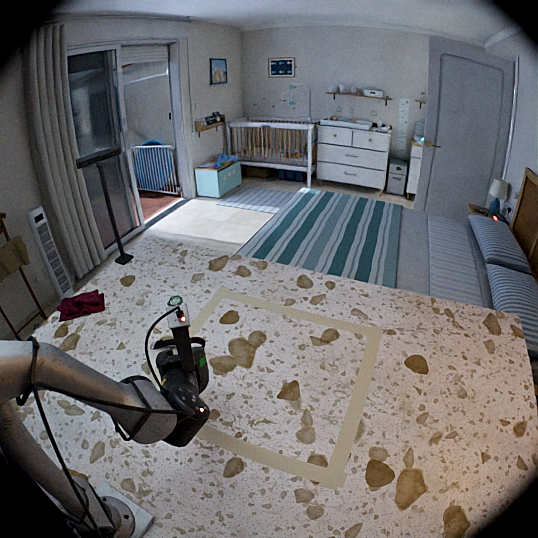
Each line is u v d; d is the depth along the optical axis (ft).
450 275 4.929
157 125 13.333
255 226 10.759
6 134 4.661
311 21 10.814
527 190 5.493
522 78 5.210
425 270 5.155
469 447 1.526
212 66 11.446
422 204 9.502
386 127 12.113
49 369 0.624
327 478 1.527
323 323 2.710
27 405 1.731
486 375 2.026
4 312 5.606
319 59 12.006
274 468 1.606
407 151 12.806
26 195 5.830
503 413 1.677
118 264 3.556
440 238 6.039
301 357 2.396
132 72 12.094
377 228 6.454
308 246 5.861
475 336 2.415
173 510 1.300
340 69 11.926
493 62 5.818
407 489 1.376
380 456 1.620
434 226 6.503
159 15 7.582
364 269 5.203
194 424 1.142
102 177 2.973
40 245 5.780
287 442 1.770
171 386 1.245
